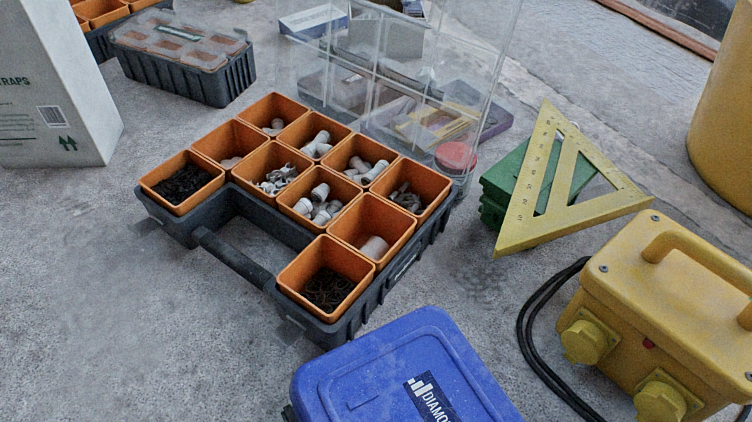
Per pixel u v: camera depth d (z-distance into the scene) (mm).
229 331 741
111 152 993
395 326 668
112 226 871
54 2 800
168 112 1093
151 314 757
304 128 937
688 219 916
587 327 655
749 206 903
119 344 722
